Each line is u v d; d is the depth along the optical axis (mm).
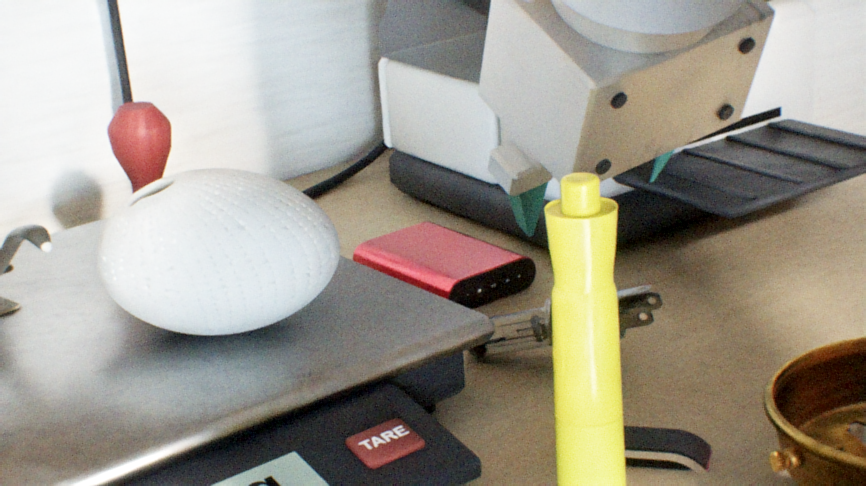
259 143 969
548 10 550
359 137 1012
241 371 623
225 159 958
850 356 596
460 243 802
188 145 940
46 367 642
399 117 903
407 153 910
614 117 546
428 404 653
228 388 609
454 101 853
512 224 838
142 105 733
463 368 660
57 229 904
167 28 914
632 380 681
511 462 621
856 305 737
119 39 867
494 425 652
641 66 536
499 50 571
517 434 643
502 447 633
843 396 597
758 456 612
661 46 537
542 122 564
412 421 607
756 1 560
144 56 910
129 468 562
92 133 902
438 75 863
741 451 616
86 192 909
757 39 563
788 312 736
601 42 539
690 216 843
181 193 636
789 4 849
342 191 953
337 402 616
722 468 605
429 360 636
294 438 593
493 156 587
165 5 910
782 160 796
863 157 790
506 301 773
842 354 595
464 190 868
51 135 888
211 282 622
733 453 615
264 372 621
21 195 887
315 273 638
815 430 584
